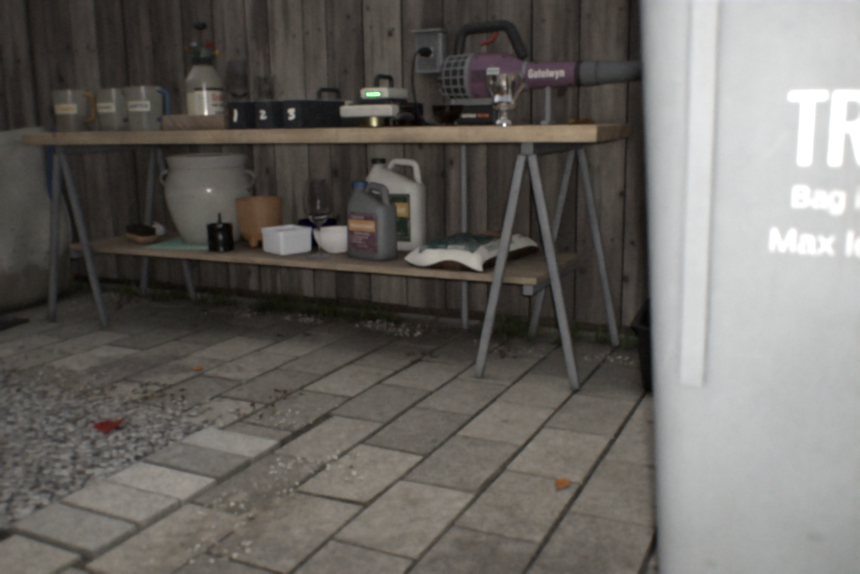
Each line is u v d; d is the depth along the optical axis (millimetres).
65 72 3208
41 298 3051
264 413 1884
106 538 1300
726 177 736
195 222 2604
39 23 3223
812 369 741
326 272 2841
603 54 2293
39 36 3236
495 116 2289
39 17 3217
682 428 814
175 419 1853
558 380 2089
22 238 2942
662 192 773
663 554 872
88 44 3128
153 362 2295
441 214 2606
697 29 712
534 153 1950
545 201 1952
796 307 735
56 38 3196
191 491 1470
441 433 1745
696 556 838
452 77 2292
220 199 2589
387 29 2567
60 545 1295
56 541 1298
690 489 824
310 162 2785
